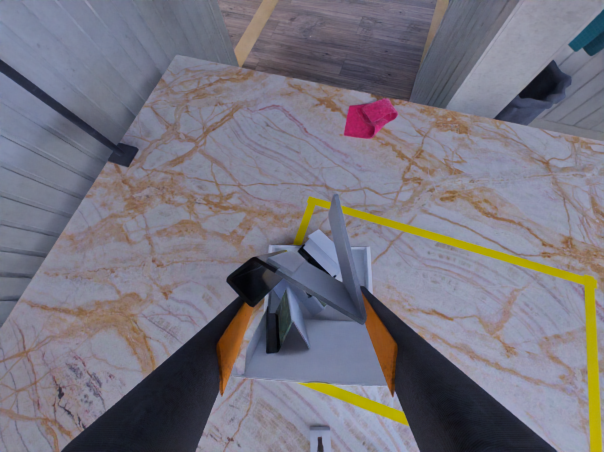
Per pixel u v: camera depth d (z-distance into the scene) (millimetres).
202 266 535
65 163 872
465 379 59
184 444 57
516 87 569
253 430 435
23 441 451
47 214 861
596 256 490
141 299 520
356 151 602
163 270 537
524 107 951
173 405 55
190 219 572
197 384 65
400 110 632
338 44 1721
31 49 701
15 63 675
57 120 805
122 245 562
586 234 505
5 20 634
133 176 619
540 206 530
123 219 583
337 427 428
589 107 1215
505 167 563
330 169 590
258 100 672
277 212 564
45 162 809
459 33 825
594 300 465
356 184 573
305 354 351
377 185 569
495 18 541
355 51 1690
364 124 617
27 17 670
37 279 549
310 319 480
